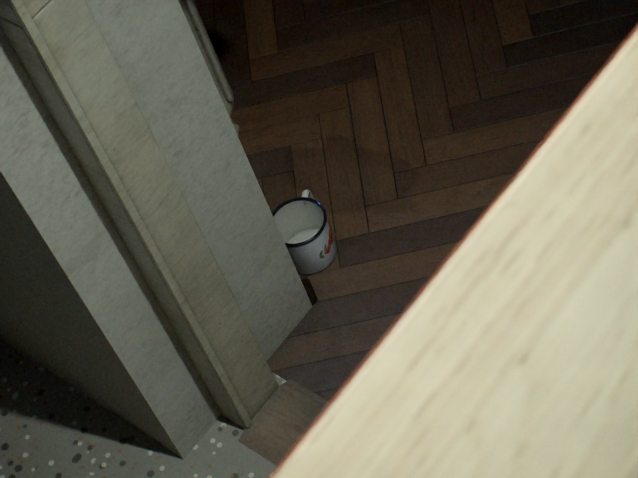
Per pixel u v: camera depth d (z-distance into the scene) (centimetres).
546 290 35.3
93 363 230.3
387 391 34.8
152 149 197.2
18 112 184.6
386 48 276.8
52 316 224.6
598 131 37.4
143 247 204.3
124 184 195.9
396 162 262.4
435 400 34.4
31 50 176.2
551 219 36.3
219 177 218.6
